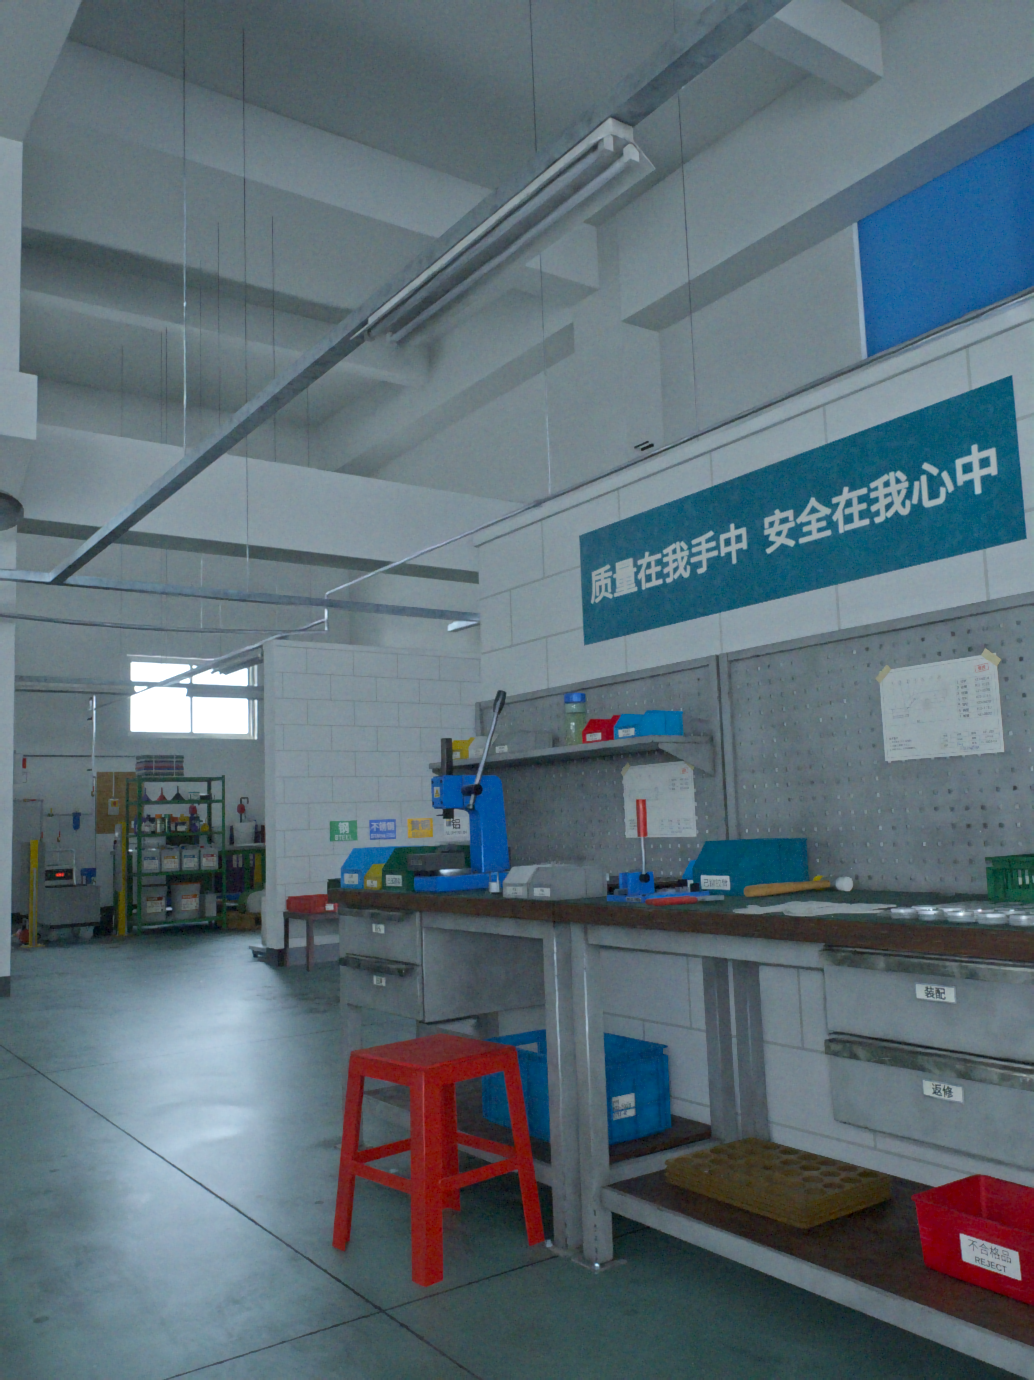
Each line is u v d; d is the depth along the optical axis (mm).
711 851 2736
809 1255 2075
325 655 8786
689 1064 3121
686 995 3140
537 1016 3707
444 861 3182
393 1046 2760
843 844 2676
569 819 3549
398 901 3215
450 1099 2892
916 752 2520
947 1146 1782
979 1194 2115
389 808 8958
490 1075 3090
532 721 3731
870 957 1873
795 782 2804
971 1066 1716
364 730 8908
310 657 8710
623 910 2411
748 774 2934
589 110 2681
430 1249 2438
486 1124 3065
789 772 2821
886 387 2664
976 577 2452
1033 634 2304
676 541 3238
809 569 2833
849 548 2733
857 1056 1887
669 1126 2927
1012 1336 1729
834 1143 2708
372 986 3366
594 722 3213
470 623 9178
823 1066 2743
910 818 2528
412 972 3175
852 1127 2667
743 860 2590
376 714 8987
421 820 9103
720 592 3086
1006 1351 1715
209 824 12336
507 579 3943
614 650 3450
